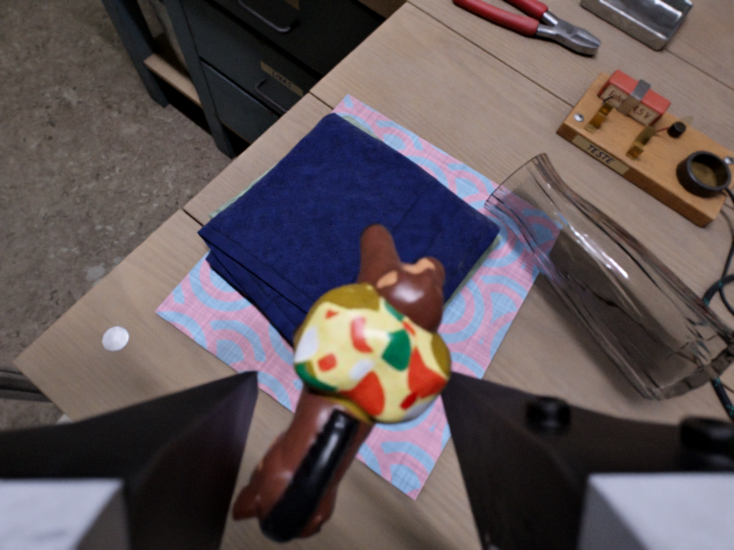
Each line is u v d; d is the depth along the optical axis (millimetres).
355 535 312
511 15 485
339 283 338
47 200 1309
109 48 1520
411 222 362
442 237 359
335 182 369
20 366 331
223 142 1338
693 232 425
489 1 510
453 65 471
